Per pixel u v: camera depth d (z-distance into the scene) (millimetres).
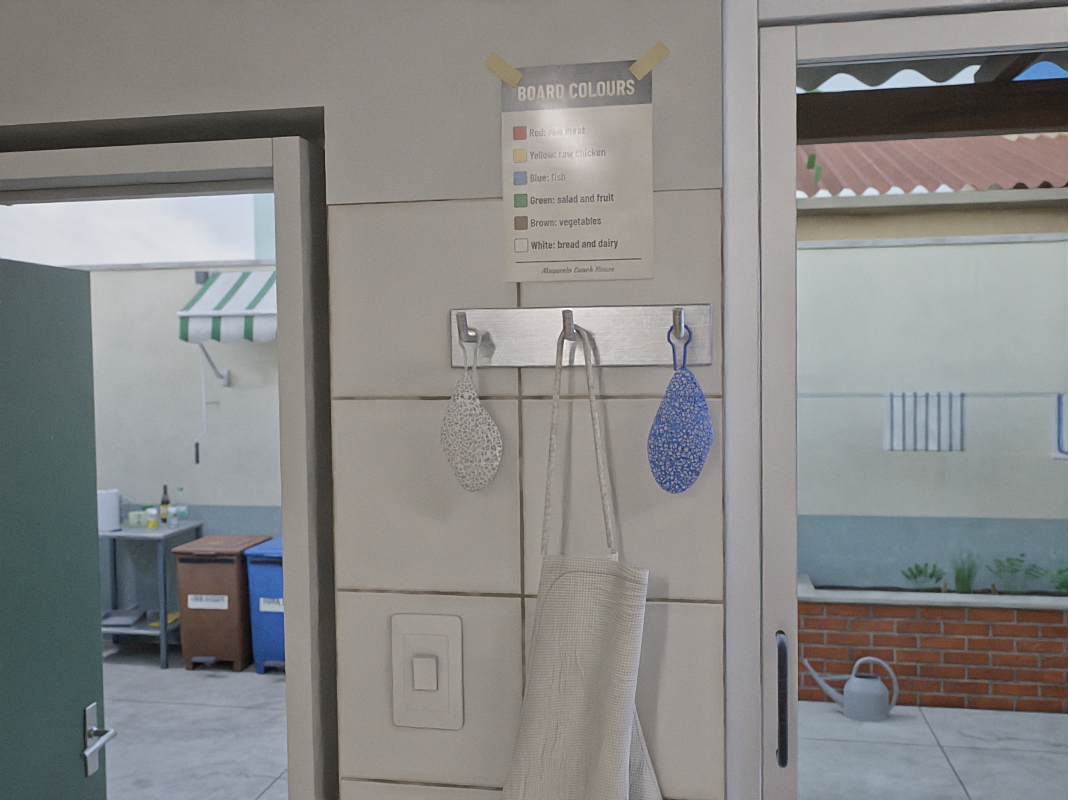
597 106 952
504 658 994
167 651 5802
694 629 958
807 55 957
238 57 1017
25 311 1941
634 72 944
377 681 1019
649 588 965
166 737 4749
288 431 1025
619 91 948
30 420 1954
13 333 1903
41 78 1059
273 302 5639
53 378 2033
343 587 1022
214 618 5682
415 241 992
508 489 986
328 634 1078
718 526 950
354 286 1006
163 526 6025
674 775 968
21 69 1062
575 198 960
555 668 906
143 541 6310
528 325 969
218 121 1065
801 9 945
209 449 6200
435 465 998
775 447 978
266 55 1012
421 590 1007
